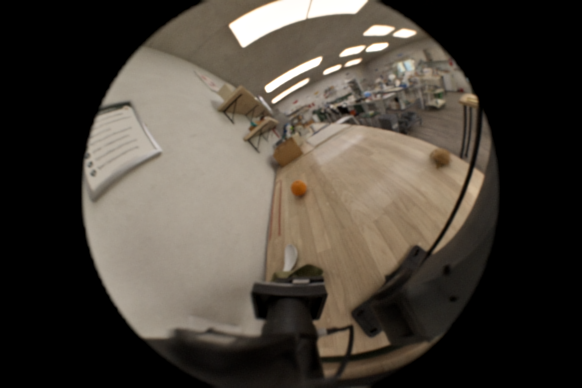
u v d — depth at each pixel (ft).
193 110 1.164
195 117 1.179
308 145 3.179
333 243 0.845
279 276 0.734
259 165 2.559
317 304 0.352
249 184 1.808
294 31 2.023
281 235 1.297
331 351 0.188
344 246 0.765
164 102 0.586
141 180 0.355
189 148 0.949
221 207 1.083
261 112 5.110
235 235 1.055
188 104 1.065
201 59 1.463
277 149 3.715
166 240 0.426
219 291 0.547
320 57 6.485
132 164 0.258
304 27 1.749
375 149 1.251
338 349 0.185
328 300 0.519
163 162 0.592
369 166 1.145
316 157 2.232
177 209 0.617
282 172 2.836
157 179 0.506
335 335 0.285
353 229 0.815
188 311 0.248
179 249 0.487
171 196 0.601
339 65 10.910
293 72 8.277
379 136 1.364
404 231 0.504
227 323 0.361
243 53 2.602
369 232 0.704
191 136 1.023
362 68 13.060
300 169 2.289
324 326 0.372
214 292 0.509
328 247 0.847
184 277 0.399
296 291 0.346
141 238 0.249
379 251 0.557
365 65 12.284
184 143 0.890
